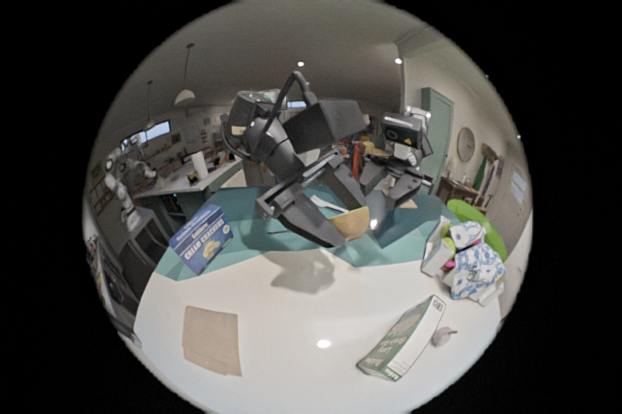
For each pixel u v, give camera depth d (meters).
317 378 0.128
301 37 0.748
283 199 0.132
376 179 0.215
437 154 1.109
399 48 0.497
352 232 0.154
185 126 2.881
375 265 0.344
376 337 0.190
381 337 0.188
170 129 2.338
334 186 0.196
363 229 0.156
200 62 0.686
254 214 0.532
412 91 0.853
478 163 1.045
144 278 0.844
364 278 0.316
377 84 2.465
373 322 0.221
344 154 2.938
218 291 0.276
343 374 0.131
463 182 1.267
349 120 0.095
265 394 0.083
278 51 1.110
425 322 0.118
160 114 1.632
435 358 0.081
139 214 0.702
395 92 2.689
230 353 0.153
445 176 1.406
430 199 0.626
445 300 0.204
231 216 0.523
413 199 0.620
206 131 4.030
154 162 2.064
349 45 0.871
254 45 0.791
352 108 0.099
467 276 0.169
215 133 4.459
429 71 0.551
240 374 0.116
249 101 0.129
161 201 1.124
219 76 1.495
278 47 0.980
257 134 0.146
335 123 0.082
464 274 0.174
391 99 3.735
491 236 0.612
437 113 0.807
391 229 0.452
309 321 0.238
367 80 2.338
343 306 0.262
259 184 2.843
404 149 0.188
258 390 0.090
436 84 0.641
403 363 0.075
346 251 0.389
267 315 0.245
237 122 0.151
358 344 0.185
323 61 1.574
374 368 0.093
